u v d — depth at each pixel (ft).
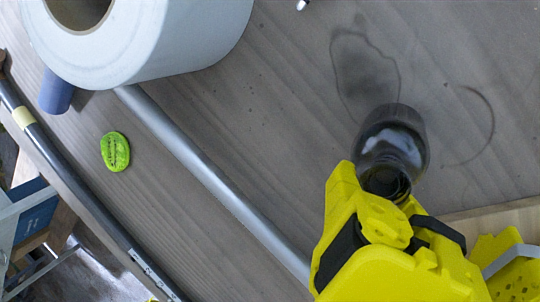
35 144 1.222
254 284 1.269
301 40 0.782
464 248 0.495
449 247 0.374
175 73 0.780
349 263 0.336
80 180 1.281
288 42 0.795
